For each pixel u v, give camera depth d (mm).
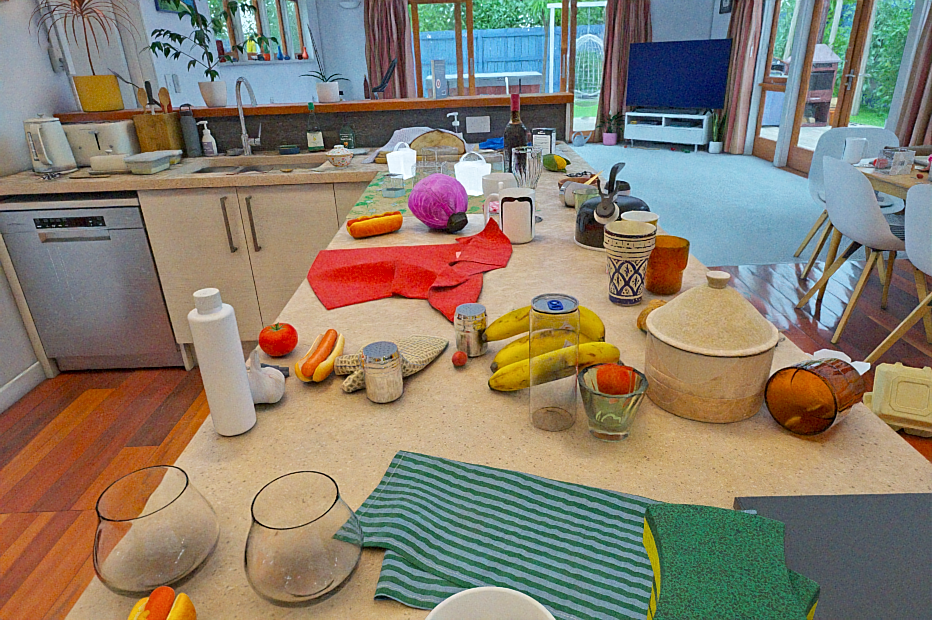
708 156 7591
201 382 2673
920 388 2087
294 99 6995
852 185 2591
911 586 477
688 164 7134
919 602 464
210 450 699
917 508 556
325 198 2447
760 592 269
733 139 7489
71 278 2564
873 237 2599
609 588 498
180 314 2645
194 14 2811
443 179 1480
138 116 2766
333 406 778
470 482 621
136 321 2649
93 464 2150
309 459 677
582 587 500
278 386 775
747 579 276
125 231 2485
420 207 1477
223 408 704
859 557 506
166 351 2711
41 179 2473
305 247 2529
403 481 624
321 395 805
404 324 1008
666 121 8140
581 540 546
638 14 8264
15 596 1624
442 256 1328
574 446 681
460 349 888
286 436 720
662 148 8323
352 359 823
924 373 2105
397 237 1496
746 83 7243
